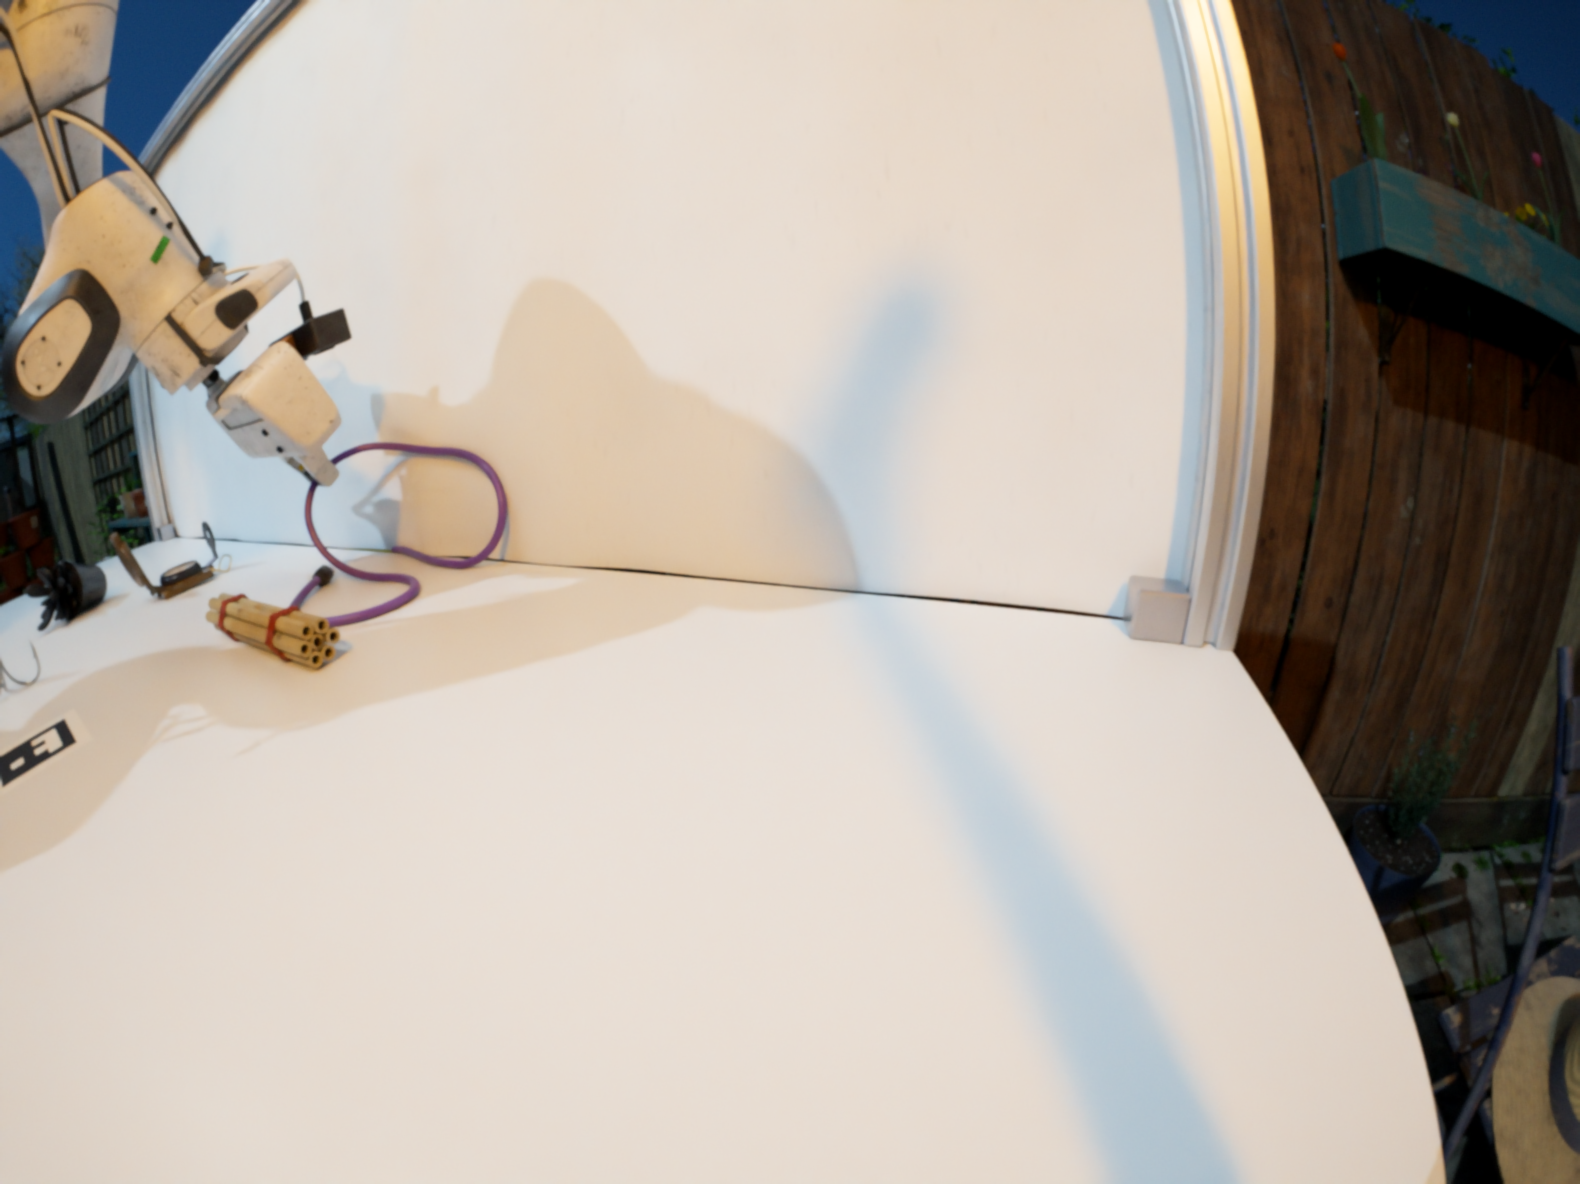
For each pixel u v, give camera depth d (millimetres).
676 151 308
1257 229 187
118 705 240
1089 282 259
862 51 247
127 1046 75
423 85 343
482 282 388
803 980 125
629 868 162
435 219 386
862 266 297
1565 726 170
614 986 124
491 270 381
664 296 347
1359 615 809
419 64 336
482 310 397
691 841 172
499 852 166
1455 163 401
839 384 326
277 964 115
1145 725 209
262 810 175
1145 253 240
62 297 190
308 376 325
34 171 150
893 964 127
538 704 251
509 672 280
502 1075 99
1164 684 237
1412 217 429
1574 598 512
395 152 373
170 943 111
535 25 295
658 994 122
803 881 155
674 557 409
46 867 118
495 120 336
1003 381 296
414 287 411
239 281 291
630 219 336
